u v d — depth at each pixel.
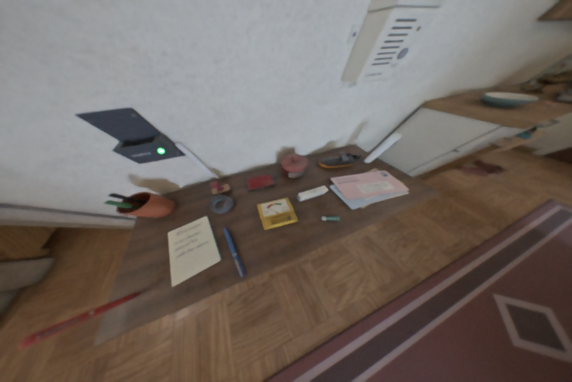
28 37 0.129
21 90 0.155
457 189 1.191
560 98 0.417
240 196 0.400
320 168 0.479
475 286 0.714
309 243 0.296
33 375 0.569
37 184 0.264
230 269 0.266
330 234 0.308
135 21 0.141
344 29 0.210
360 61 0.236
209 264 0.268
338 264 0.815
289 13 0.174
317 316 0.661
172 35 0.157
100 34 0.140
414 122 0.533
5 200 0.271
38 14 0.121
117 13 0.133
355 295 0.711
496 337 0.590
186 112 0.239
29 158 0.219
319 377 0.535
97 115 0.195
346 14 0.194
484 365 0.540
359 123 0.471
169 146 0.260
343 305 0.685
